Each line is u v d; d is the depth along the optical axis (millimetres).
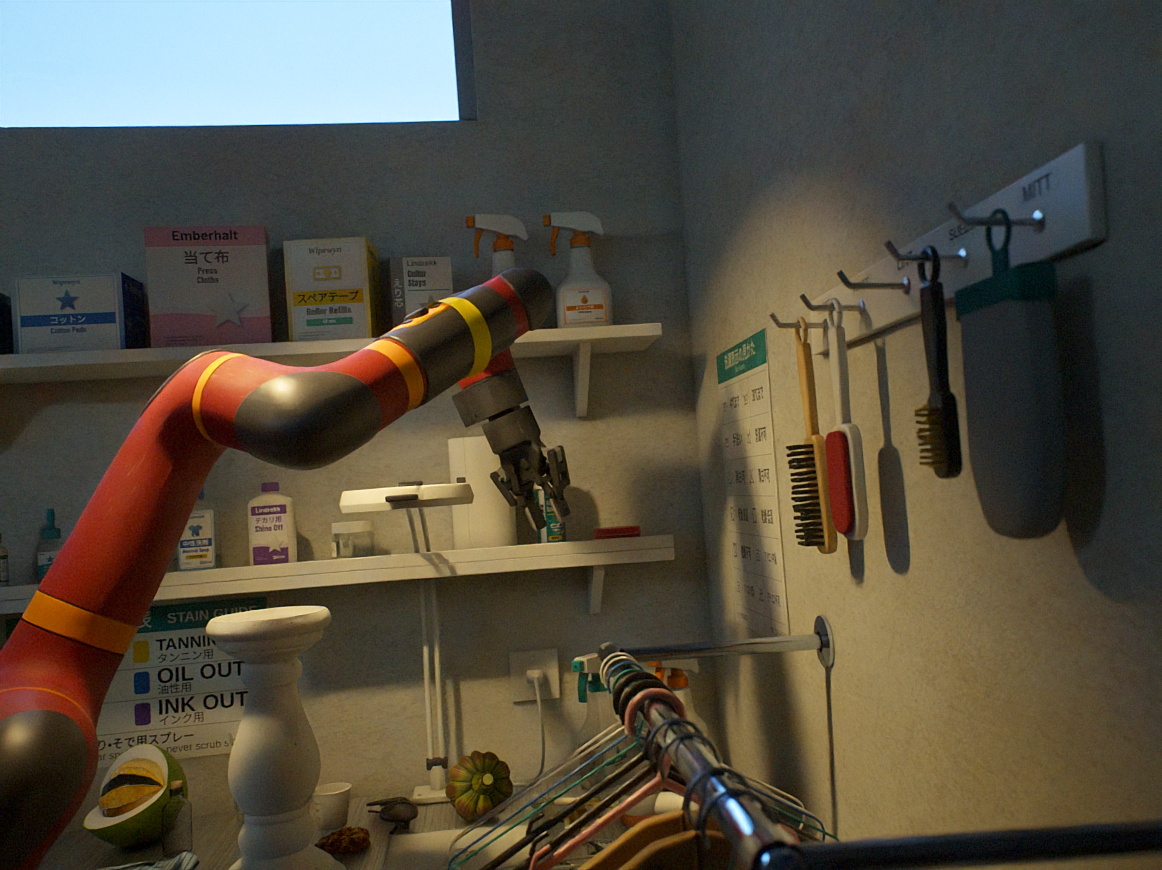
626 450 1946
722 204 1664
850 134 1110
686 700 1805
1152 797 684
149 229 1759
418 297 1802
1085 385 718
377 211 1929
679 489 1951
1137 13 650
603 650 1266
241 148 1913
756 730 1664
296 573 1718
